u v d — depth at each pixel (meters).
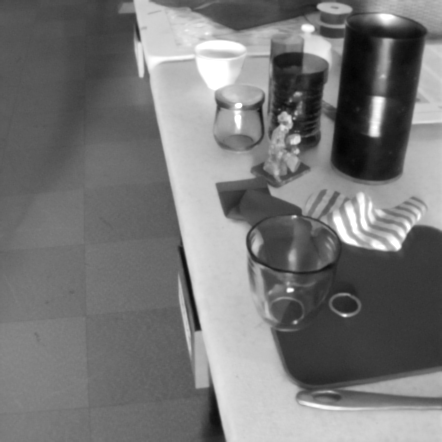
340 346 0.589
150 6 1.424
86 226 1.977
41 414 1.394
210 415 1.371
